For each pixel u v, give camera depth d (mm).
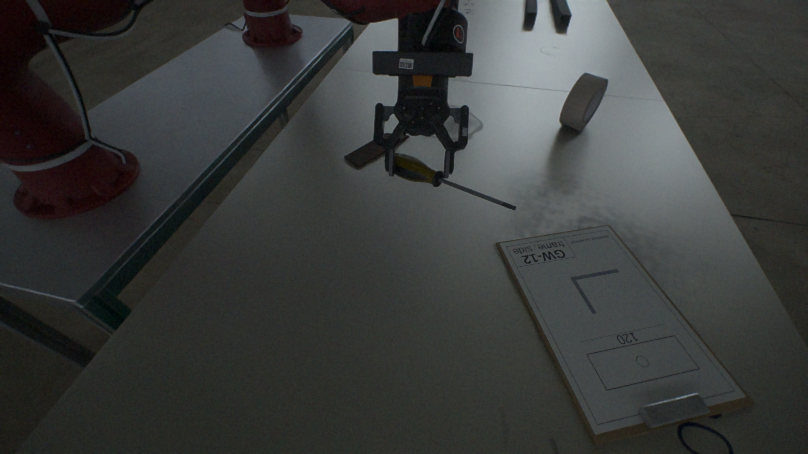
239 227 632
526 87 1002
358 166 749
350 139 822
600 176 731
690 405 417
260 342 486
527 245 599
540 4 1525
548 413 426
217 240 611
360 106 926
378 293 539
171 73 1033
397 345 483
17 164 583
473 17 1408
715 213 658
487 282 553
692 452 398
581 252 589
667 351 474
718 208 668
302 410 427
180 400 435
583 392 438
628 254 586
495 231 626
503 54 1159
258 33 1171
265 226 633
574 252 589
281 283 551
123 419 420
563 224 638
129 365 464
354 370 460
